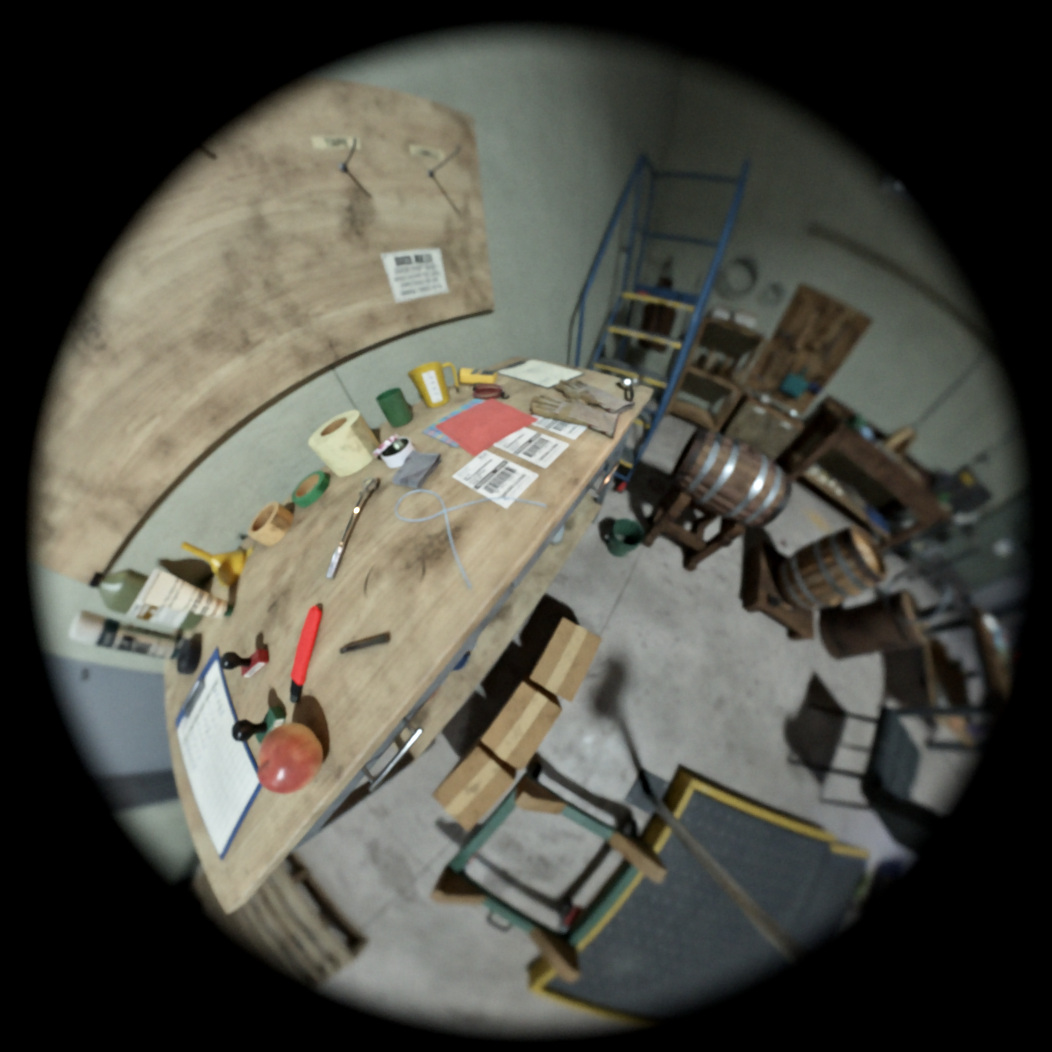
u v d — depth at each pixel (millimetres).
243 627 229
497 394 608
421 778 652
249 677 186
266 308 190
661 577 1173
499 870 423
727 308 1179
